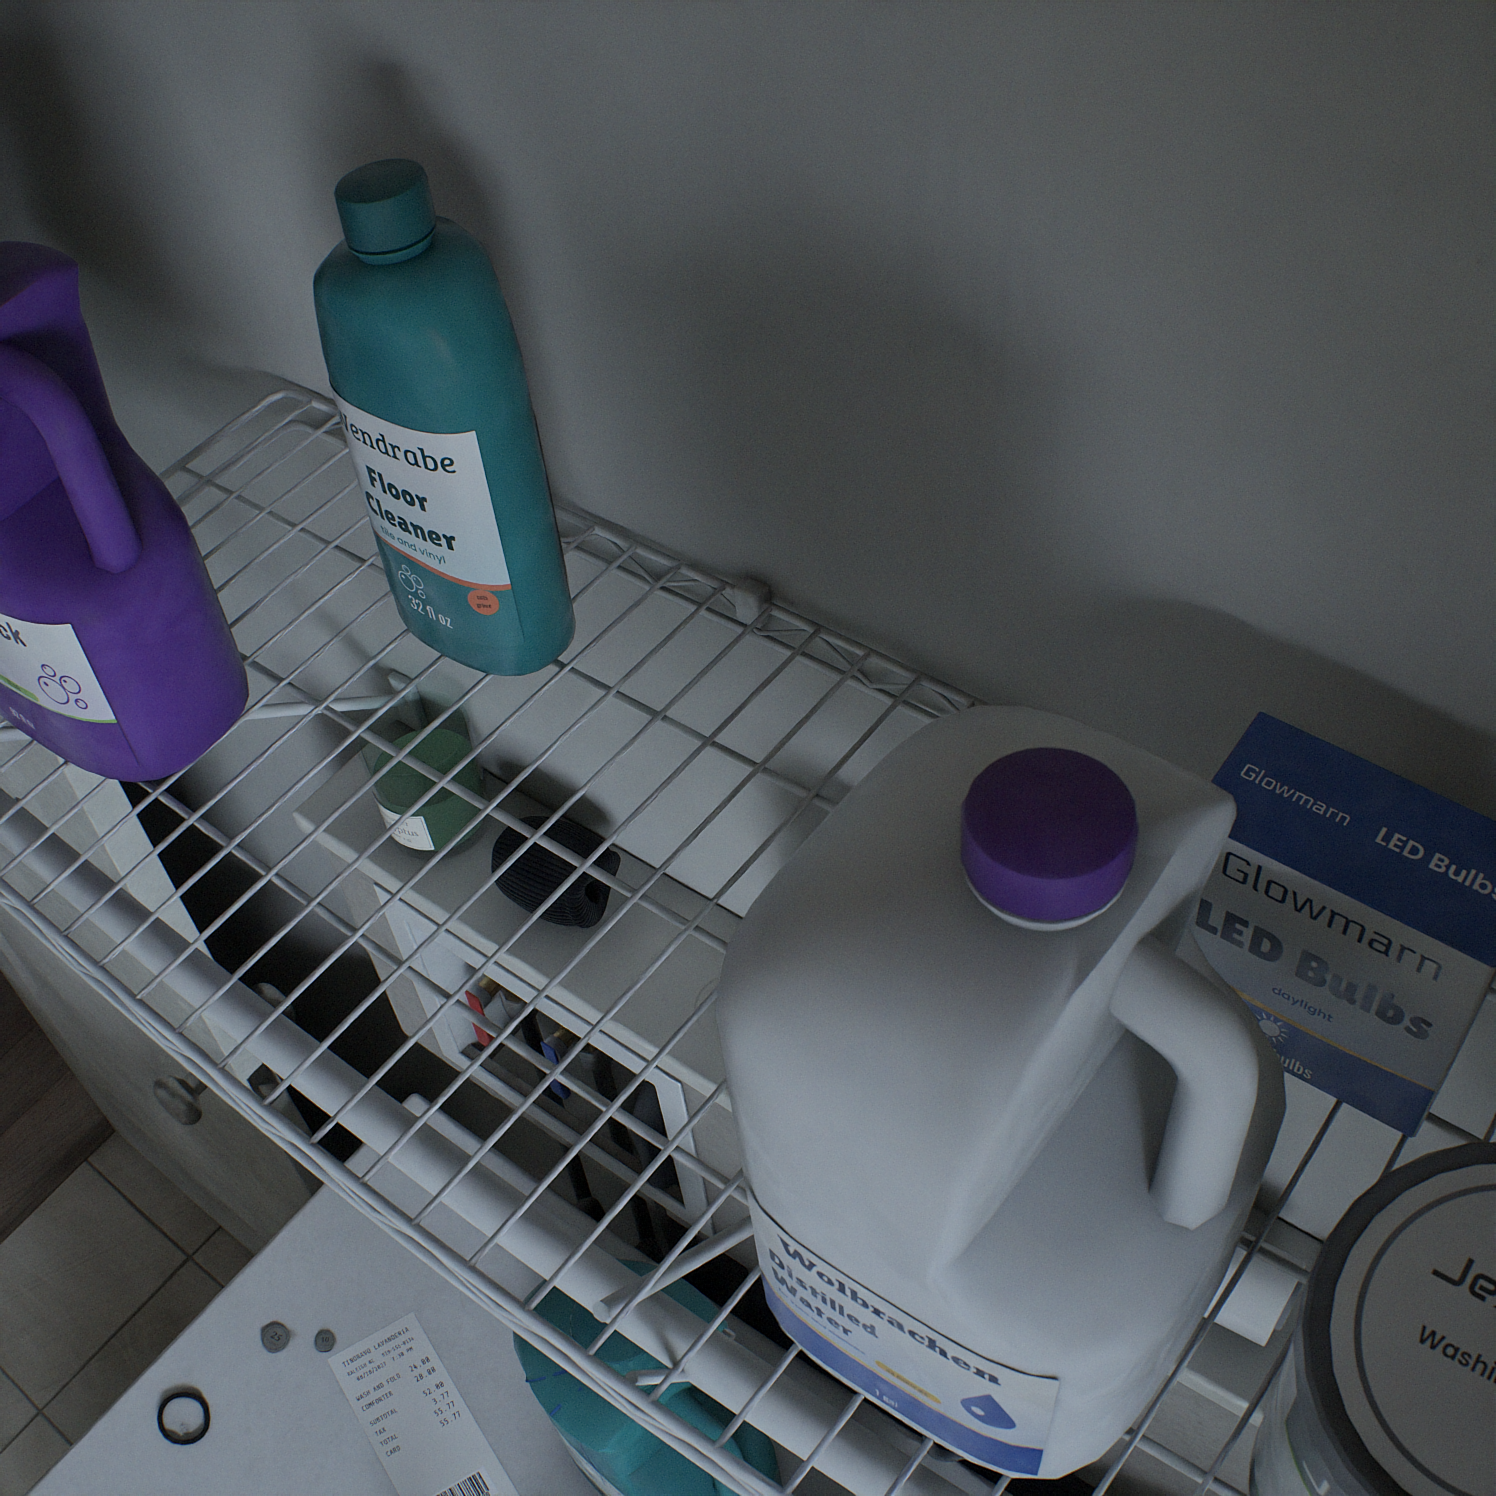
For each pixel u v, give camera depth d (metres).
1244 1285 0.841
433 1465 1.176
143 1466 1.181
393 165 0.660
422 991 1.296
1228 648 0.665
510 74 0.704
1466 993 0.537
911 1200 0.416
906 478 0.722
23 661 0.735
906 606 0.780
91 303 1.128
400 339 0.668
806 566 0.809
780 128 0.631
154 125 0.917
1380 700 0.628
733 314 0.722
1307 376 0.554
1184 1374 0.863
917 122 0.588
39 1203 2.436
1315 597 0.617
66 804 1.197
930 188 0.606
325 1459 1.182
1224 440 0.597
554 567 0.783
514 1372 1.226
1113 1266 0.462
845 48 0.584
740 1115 0.470
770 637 0.855
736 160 0.657
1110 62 0.520
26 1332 2.286
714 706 0.947
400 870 1.140
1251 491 0.604
